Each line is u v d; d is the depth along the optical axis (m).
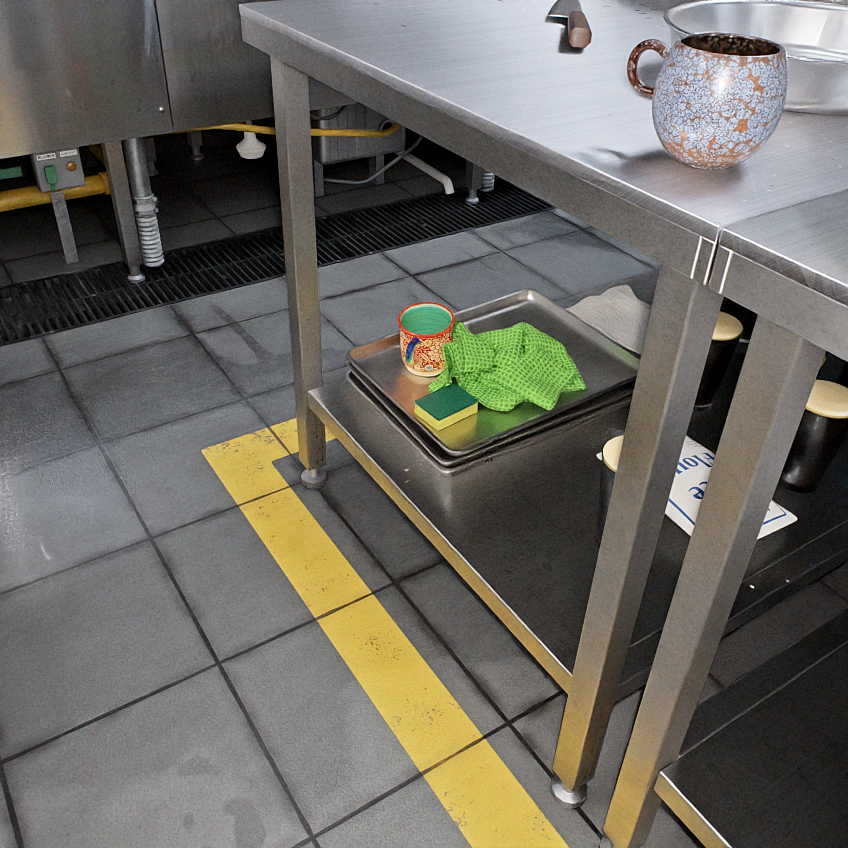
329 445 1.647
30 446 1.620
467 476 1.243
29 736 1.128
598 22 1.062
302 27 0.996
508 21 1.053
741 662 1.256
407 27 1.011
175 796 1.066
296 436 1.667
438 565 1.398
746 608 1.055
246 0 1.894
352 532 1.455
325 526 1.465
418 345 1.316
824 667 0.984
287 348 1.929
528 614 1.036
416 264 2.291
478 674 1.227
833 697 0.951
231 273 2.245
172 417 1.706
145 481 1.547
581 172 0.655
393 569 1.388
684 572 0.734
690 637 0.754
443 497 1.204
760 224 0.564
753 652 1.272
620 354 1.426
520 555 1.116
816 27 0.931
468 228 2.490
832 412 1.135
